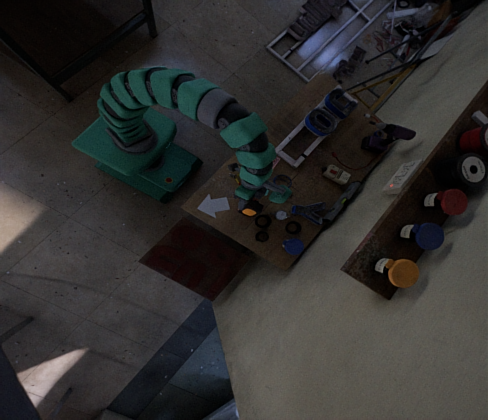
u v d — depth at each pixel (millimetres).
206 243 1363
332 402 512
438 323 473
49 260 1501
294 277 1019
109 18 1436
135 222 1635
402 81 2154
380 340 535
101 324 1565
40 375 1472
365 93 2159
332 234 1051
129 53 1655
